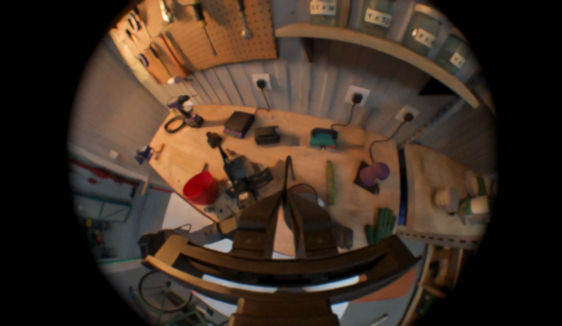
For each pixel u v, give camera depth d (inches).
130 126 25.58
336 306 8.41
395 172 15.60
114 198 39.05
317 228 2.34
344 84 14.21
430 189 11.16
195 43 11.52
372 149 18.12
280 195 4.85
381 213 12.70
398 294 17.72
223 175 19.18
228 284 11.57
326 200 15.71
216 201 17.22
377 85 11.71
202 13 6.76
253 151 20.57
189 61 15.09
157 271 23.08
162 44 10.61
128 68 16.01
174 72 18.04
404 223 18.67
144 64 13.13
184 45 11.65
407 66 7.35
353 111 17.86
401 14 3.31
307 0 5.82
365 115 17.16
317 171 17.77
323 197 15.96
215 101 27.68
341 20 6.76
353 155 18.13
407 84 8.98
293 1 6.28
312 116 22.63
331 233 2.24
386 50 4.75
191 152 22.49
